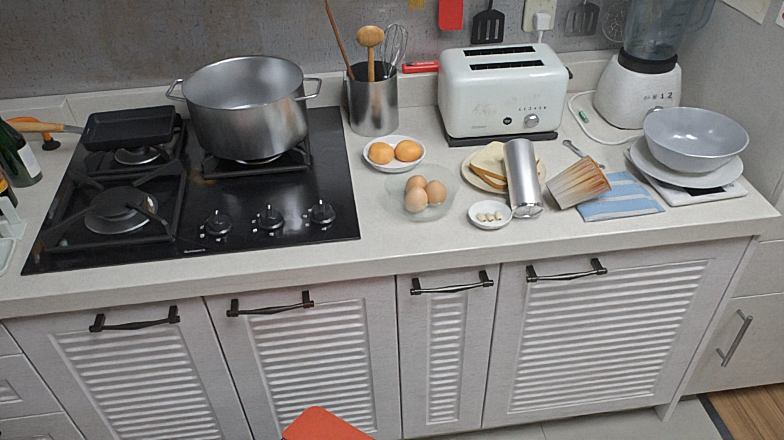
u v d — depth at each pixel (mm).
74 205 1276
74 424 1403
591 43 1574
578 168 1192
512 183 1204
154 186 1319
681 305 1403
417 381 1465
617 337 1460
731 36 1329
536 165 1225
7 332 1175
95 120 1415
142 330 1226
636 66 1377
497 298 1304
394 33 1487
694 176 1264
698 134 1322
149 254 1157
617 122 1447
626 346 1485
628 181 1292
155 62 1456
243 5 1394
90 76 1458
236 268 1134
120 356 1266
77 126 1368
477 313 1323
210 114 1230
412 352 1386
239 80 1420
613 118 1450
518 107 1348
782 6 1173
